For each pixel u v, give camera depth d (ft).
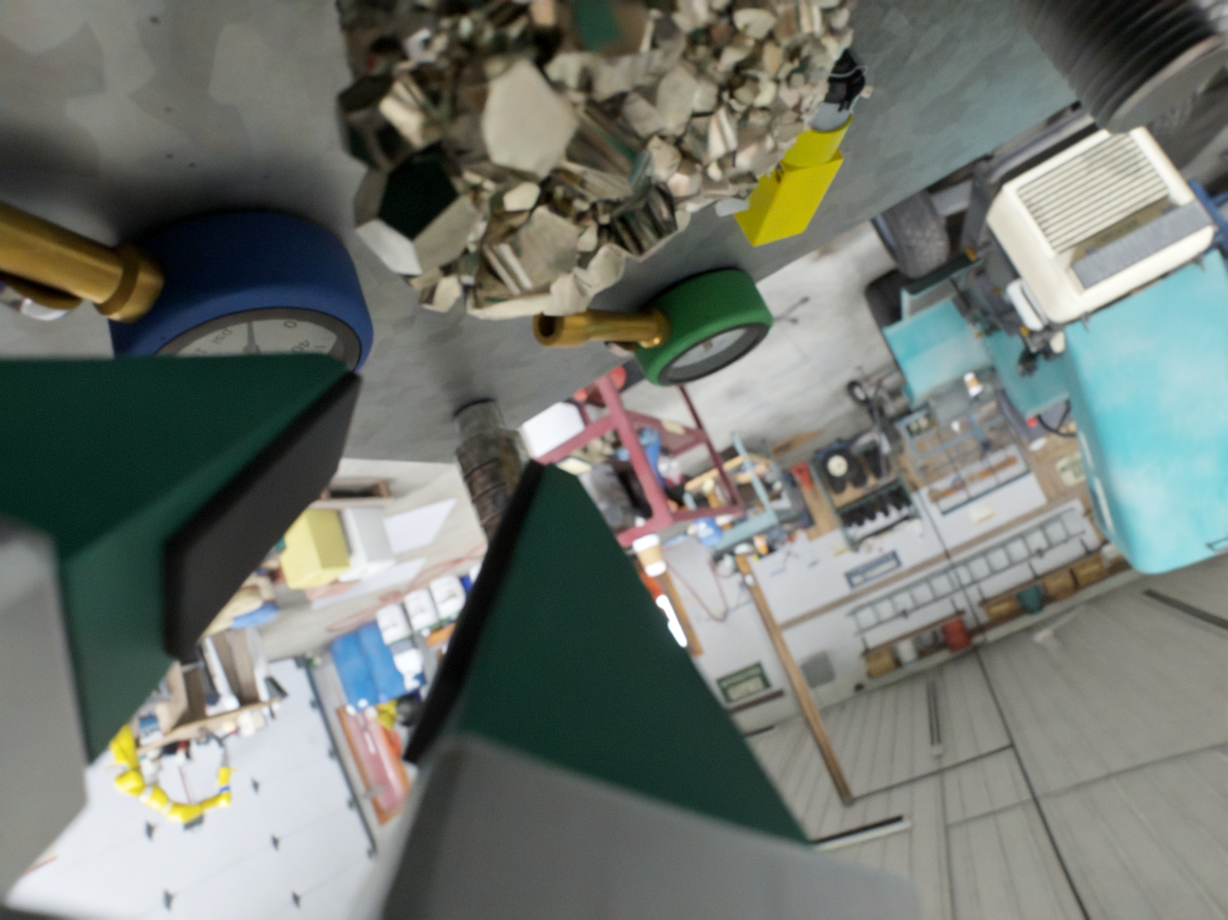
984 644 28.891
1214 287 4.731
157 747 9.590
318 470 0.207
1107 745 14.700
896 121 0.629
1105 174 4.820
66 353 0.439
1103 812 12.290
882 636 31.039
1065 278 4.966
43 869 13.784
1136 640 19.894
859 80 0.441
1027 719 18.616
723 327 0.787
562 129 0.214
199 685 11.365
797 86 0.273
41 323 0.403
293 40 0.309
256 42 0.301
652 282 0.776
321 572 8.001
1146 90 0.308
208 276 0.367
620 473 7.715
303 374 0.191
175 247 0.369
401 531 12.671
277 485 0.173
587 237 0.299
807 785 22.479
